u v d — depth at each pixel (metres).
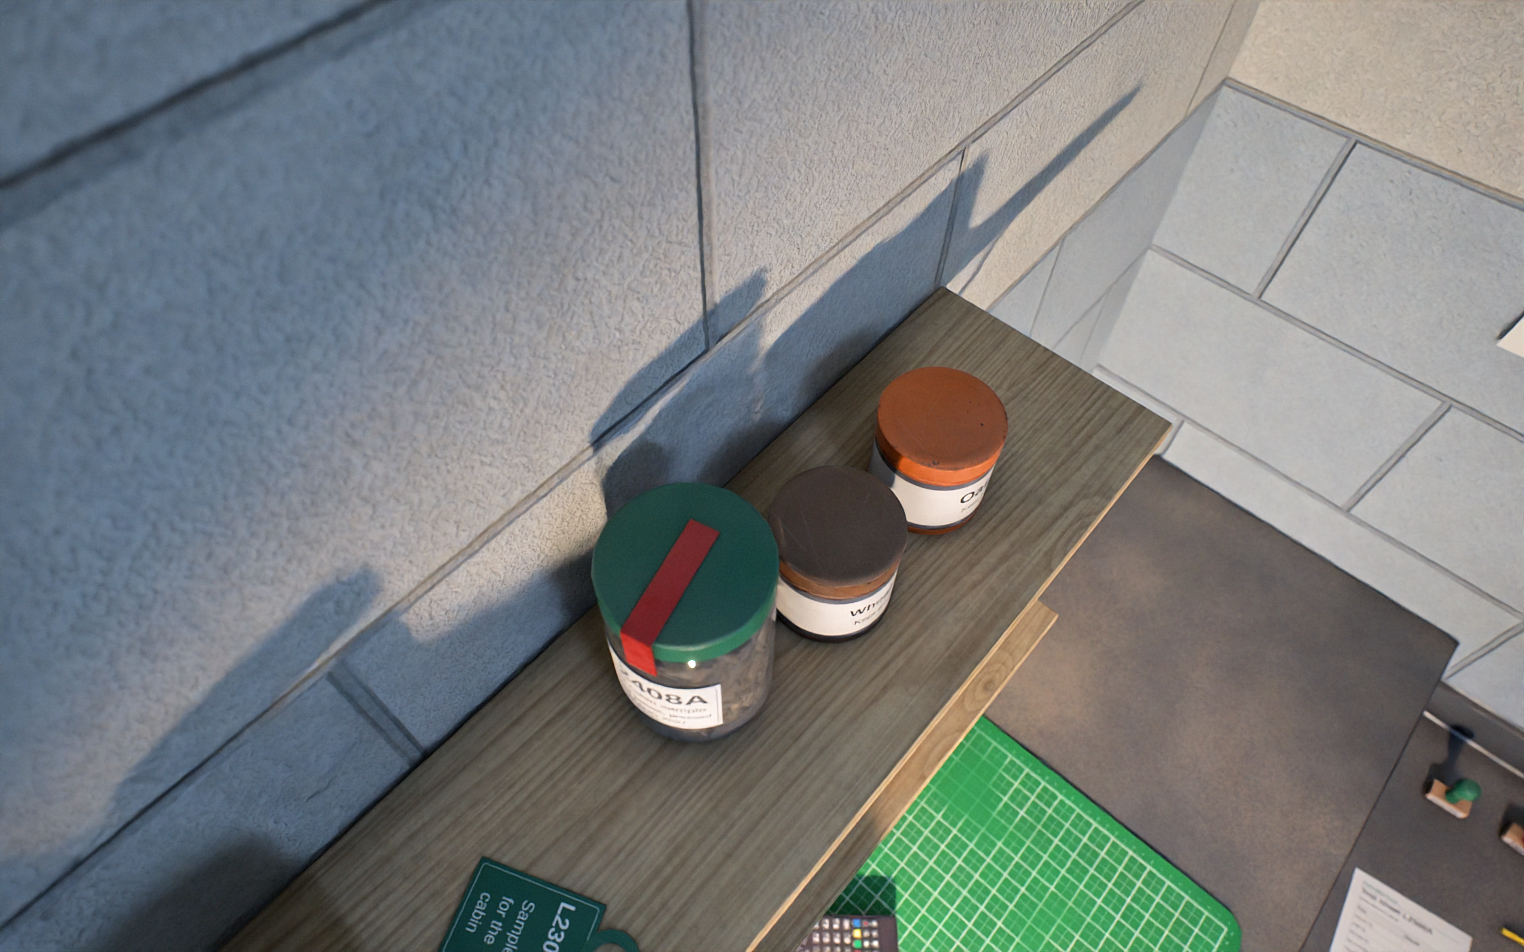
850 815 0.509
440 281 0.342
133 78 0.229
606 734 0.535
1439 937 1.263
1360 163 1.041
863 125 0.512
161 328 0.270
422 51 0.284
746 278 0.509
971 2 0.526
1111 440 0.649
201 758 0.389
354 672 0.438
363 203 0.299
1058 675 1.309
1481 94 0.927
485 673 0.535
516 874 0.491
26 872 0.350
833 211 0.542
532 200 0.355
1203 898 1.142
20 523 0.271
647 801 0.514
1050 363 0.689
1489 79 0.916
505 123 0.324
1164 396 1.438
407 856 0.498
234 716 0.390
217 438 0.306
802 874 0.492
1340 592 1.378
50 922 0.375
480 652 0.517
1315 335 1.204
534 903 0.483
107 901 0.394
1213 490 1.485
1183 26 0.849
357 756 0.481
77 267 0.243
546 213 0.365
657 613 0.431
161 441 0.291
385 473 0.378
